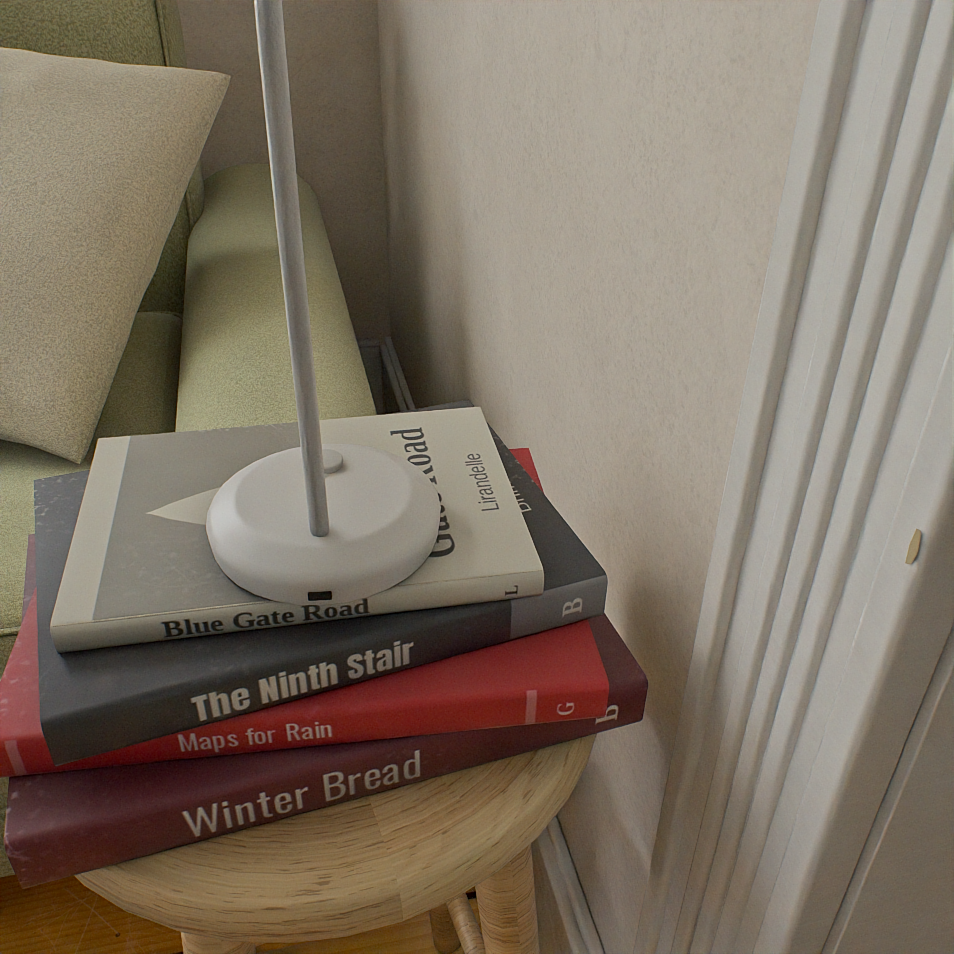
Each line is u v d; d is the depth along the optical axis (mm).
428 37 1043
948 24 252
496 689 422
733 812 442
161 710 386
